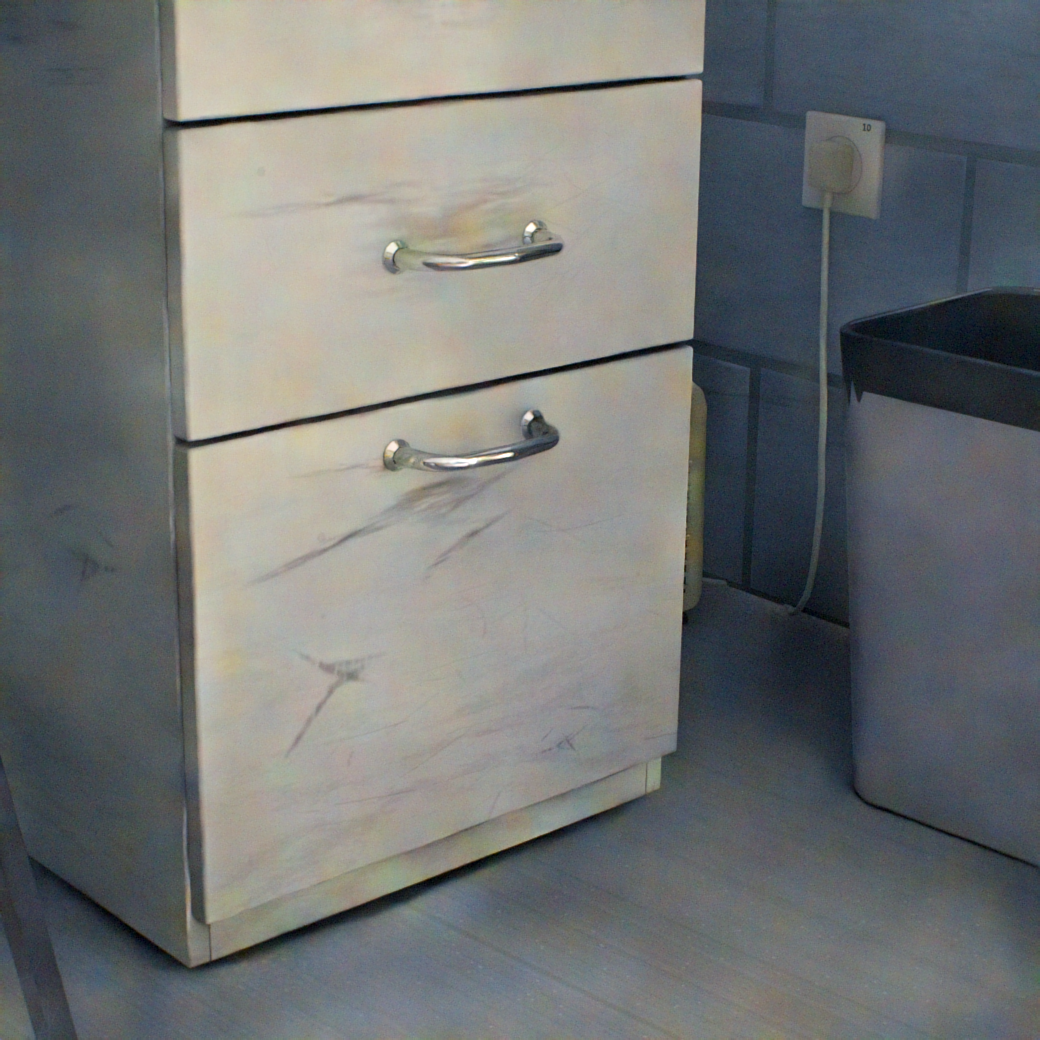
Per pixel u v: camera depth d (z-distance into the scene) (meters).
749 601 2.032
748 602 2.029
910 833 1.568
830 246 1.892
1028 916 1.449
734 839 1.556
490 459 1.309
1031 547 1.445
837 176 1.829
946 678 1.525
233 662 1.271
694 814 1.595
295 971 1.367
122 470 1.269
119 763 1.342
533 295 1.362
